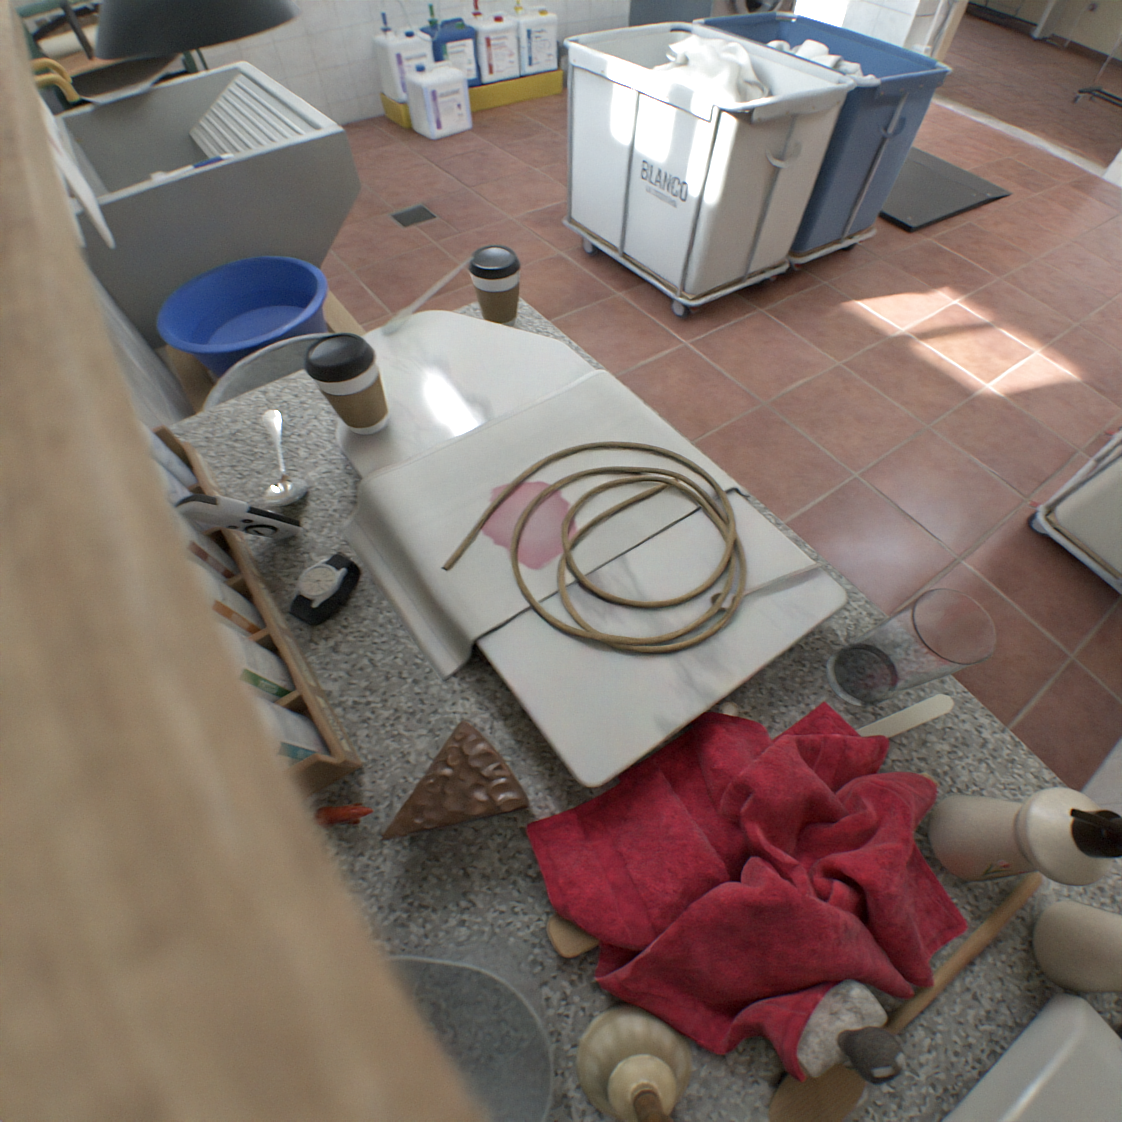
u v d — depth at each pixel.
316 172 1.287
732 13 2.972
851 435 1.846
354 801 0.440
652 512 0.528
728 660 0.451
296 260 1.286
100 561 0.055
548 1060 0.347
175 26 0.302
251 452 0.638
